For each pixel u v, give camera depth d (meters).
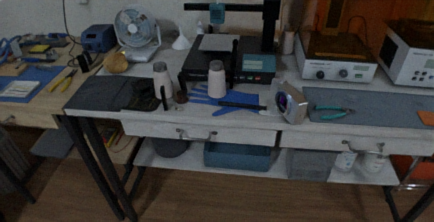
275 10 0.773
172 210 1.274
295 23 1.030
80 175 1.444
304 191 1.346
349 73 0.788
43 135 1.365
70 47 1.081
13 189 1.333
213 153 1.114
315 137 0.708
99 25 1.040
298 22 1.026
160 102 0.746
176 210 1.274
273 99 0.722
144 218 1.240
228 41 0.873
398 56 0.769
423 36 0.679
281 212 1.255
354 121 0.669
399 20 0.804
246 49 0.894
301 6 0.984
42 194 1.337
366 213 1.229
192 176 1.435
